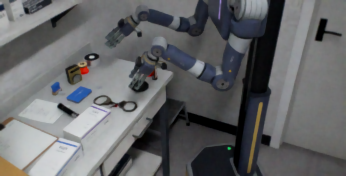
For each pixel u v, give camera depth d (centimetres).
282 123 242.2
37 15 140.6
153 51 130.9
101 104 162.5
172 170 242.6
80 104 164.4
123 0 231.7
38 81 172.4
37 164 123.2
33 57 169.2
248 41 124.2
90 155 136.7
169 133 274.1
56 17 172.3
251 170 200.1
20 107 163.6
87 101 166.2
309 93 229.1
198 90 261.7
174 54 131.9
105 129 149.0
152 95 169.1
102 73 187.0
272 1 137.0
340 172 238.4
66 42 188.8
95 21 208.4
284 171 240.3
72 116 155.5
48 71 177.2
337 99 222.4
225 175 206.1
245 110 176.0
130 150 236.7
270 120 246.9
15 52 158.2
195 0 219.2
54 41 180.0
